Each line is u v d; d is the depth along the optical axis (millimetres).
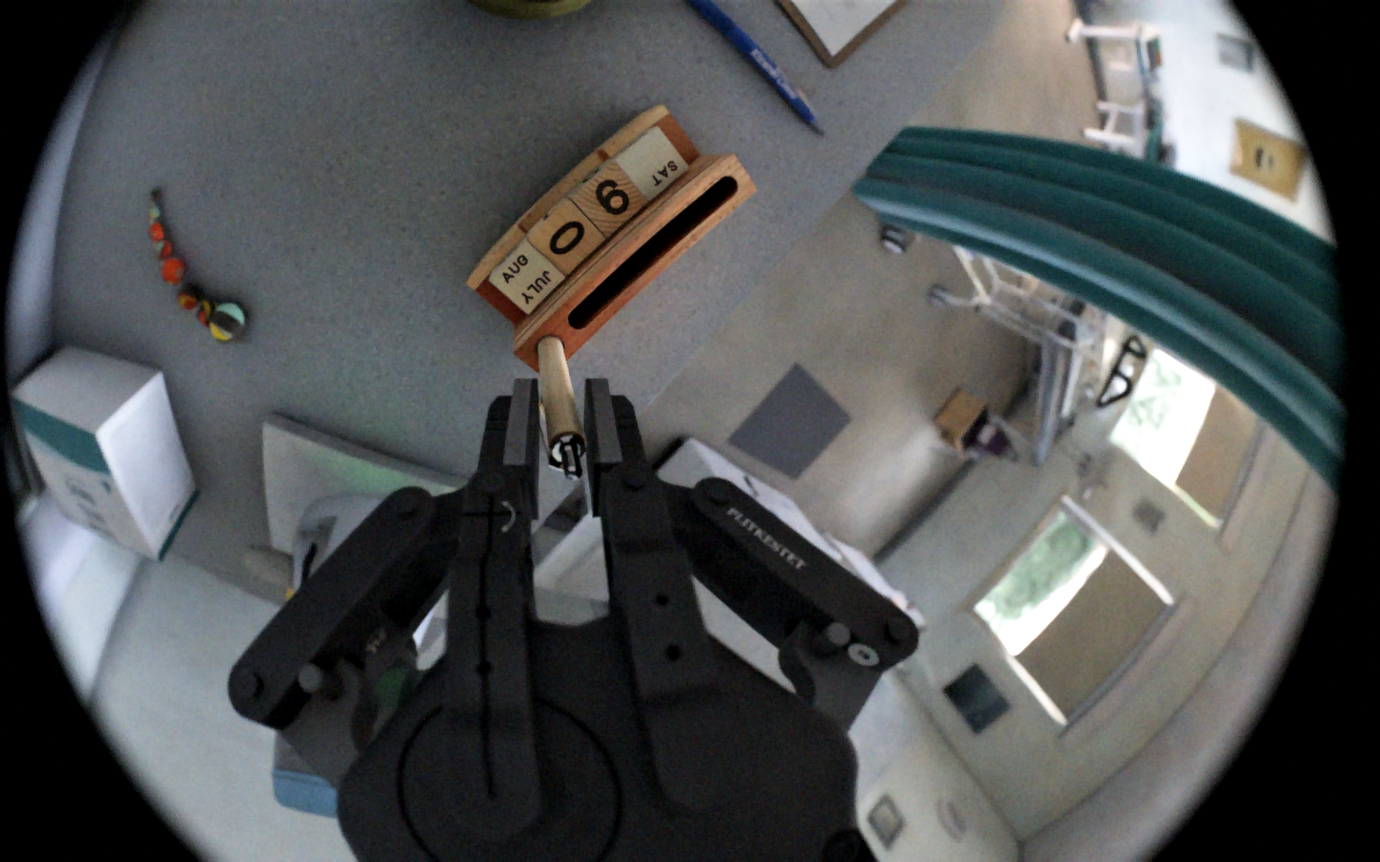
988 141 636
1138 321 410
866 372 1735
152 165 66
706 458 1321
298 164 124
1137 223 324
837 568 71
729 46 174
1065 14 984
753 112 200
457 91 143
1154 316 368
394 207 160
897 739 1521
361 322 180
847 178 243
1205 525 1030
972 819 990
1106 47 1021
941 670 2213
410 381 208
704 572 87
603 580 1019
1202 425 1313
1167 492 1429
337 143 129
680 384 1384
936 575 2701
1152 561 1331
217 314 120
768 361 1476
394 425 217
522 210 188
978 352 2115
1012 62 1109
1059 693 1432
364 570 51
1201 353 278
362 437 211
